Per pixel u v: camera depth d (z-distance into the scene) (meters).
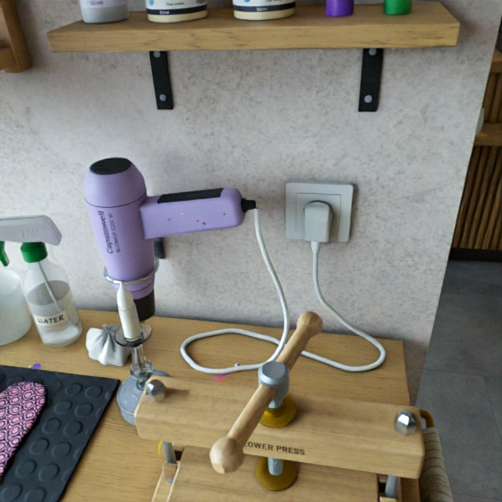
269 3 0.432
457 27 0.383
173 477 0.500
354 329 0.691
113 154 0.650
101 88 0.602
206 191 0.571
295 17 0.445
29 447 0.586
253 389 0.453
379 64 0.521
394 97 0.541
